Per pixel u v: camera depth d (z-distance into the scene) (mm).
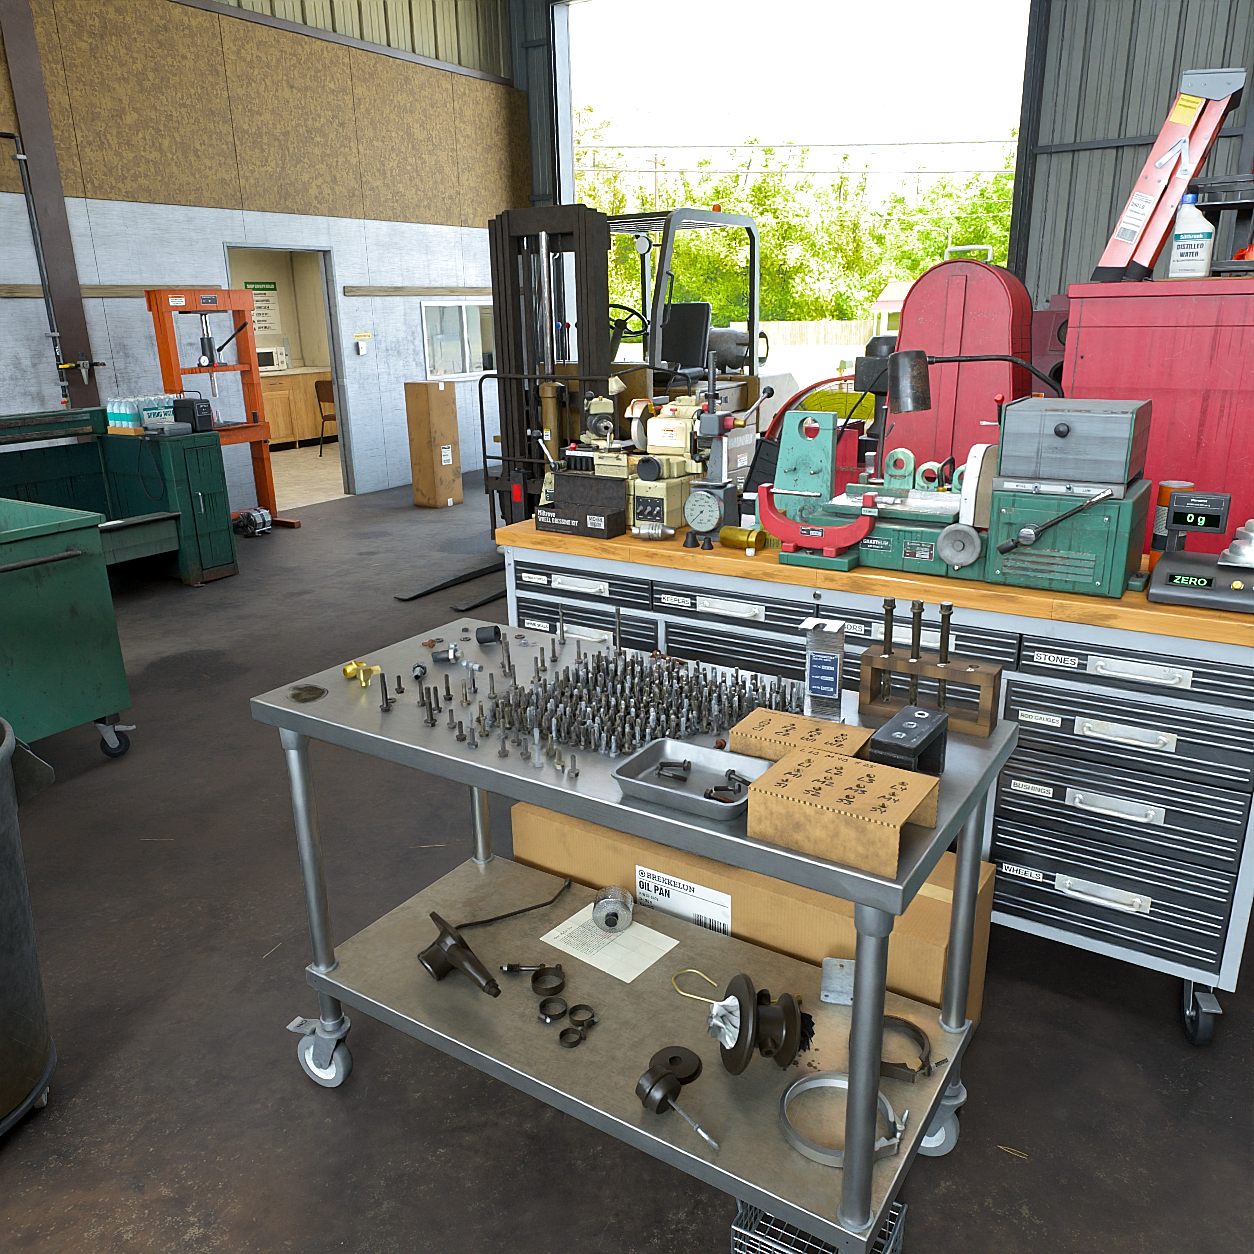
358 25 8505
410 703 1793
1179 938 2137
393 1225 1793
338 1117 2036
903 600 2270
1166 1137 1943
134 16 6749
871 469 2491
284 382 11852
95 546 3485
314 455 11574
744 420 2588
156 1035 2280
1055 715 2152
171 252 7225
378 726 1697
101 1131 2014
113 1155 1956
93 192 6699
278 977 2471
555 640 2116
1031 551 2126
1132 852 2142
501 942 2084
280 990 2423
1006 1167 1884
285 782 3500
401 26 8883
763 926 2097
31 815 3307
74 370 6752
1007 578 2174
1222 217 7239
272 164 7784
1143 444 2151
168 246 7199
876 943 1278
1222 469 3062
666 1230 1771
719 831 1334
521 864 2376
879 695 1731
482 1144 1963
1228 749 1985
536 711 1650
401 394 9269
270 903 2782
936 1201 1816
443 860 2981
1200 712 1998
